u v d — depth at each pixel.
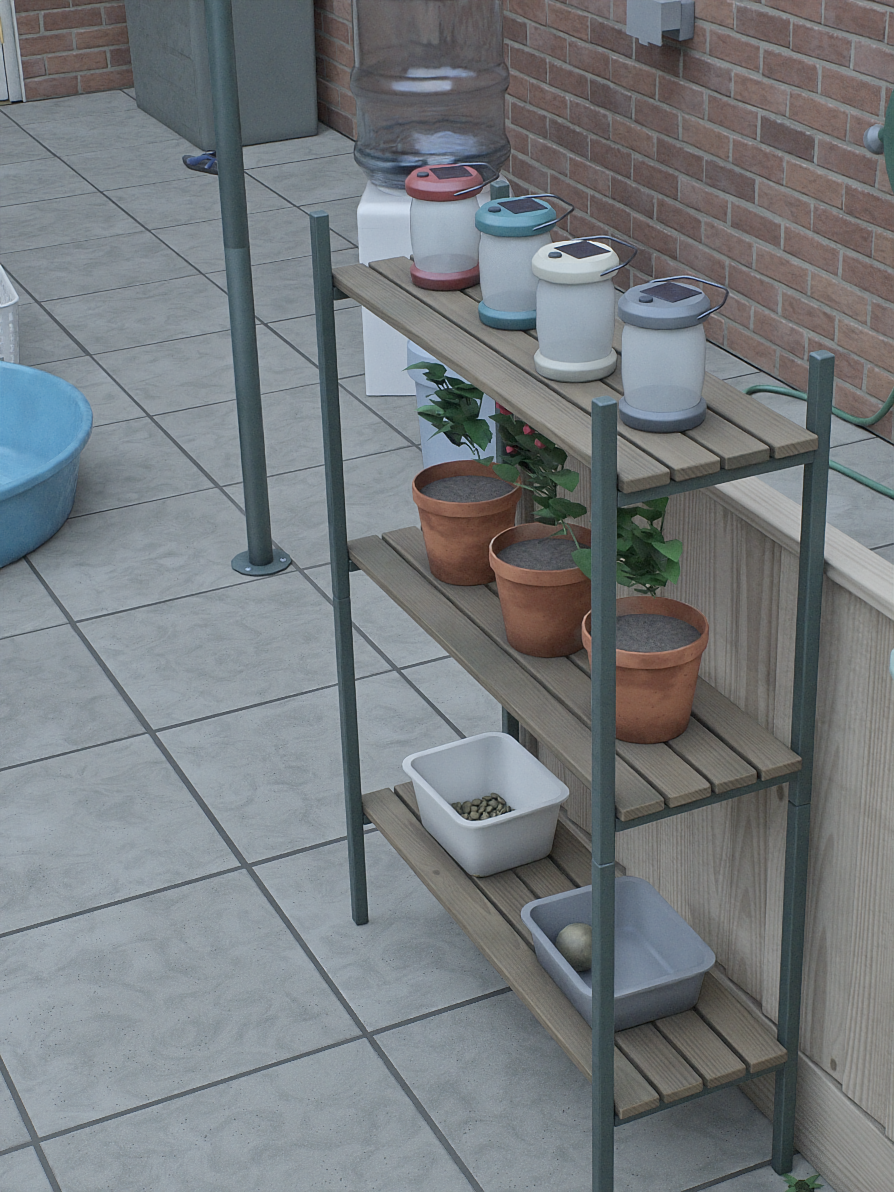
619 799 2.301
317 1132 2.743
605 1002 2.397
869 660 2.300
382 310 2.585
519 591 2.543
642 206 5.419
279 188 6.579
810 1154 2.650
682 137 5.173
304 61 6.983
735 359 5.153
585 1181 2.650
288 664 3.859
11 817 3.434
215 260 5.962
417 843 2.963
